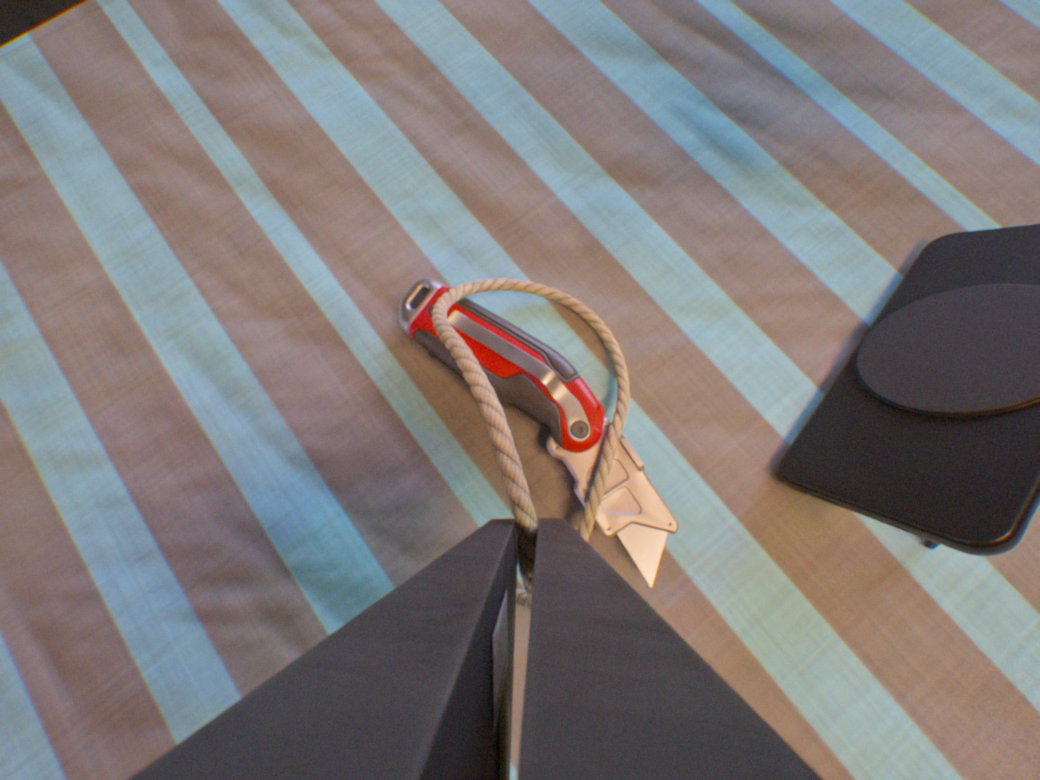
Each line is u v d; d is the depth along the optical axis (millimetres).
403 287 217
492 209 226
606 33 250
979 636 177
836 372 202
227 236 226
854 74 240
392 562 188
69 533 194
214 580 188
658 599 182
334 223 226
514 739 172
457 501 193
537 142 235
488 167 232
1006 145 228
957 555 184
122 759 174
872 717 171
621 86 242
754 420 198
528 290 206
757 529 188
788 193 224
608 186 227
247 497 196
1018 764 166
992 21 246
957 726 170
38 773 173
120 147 240
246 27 257
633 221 223
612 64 245
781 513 189
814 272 214
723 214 222
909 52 242
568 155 232
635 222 222
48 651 183
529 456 197
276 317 215
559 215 224
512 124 238
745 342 207
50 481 199
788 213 222
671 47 247
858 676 174
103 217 230
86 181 235
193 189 233
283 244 224
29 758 174
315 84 247
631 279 215
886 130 231
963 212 219
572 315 212
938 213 220
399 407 203
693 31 249
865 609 180
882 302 210
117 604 187
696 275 215
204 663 181
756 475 193
